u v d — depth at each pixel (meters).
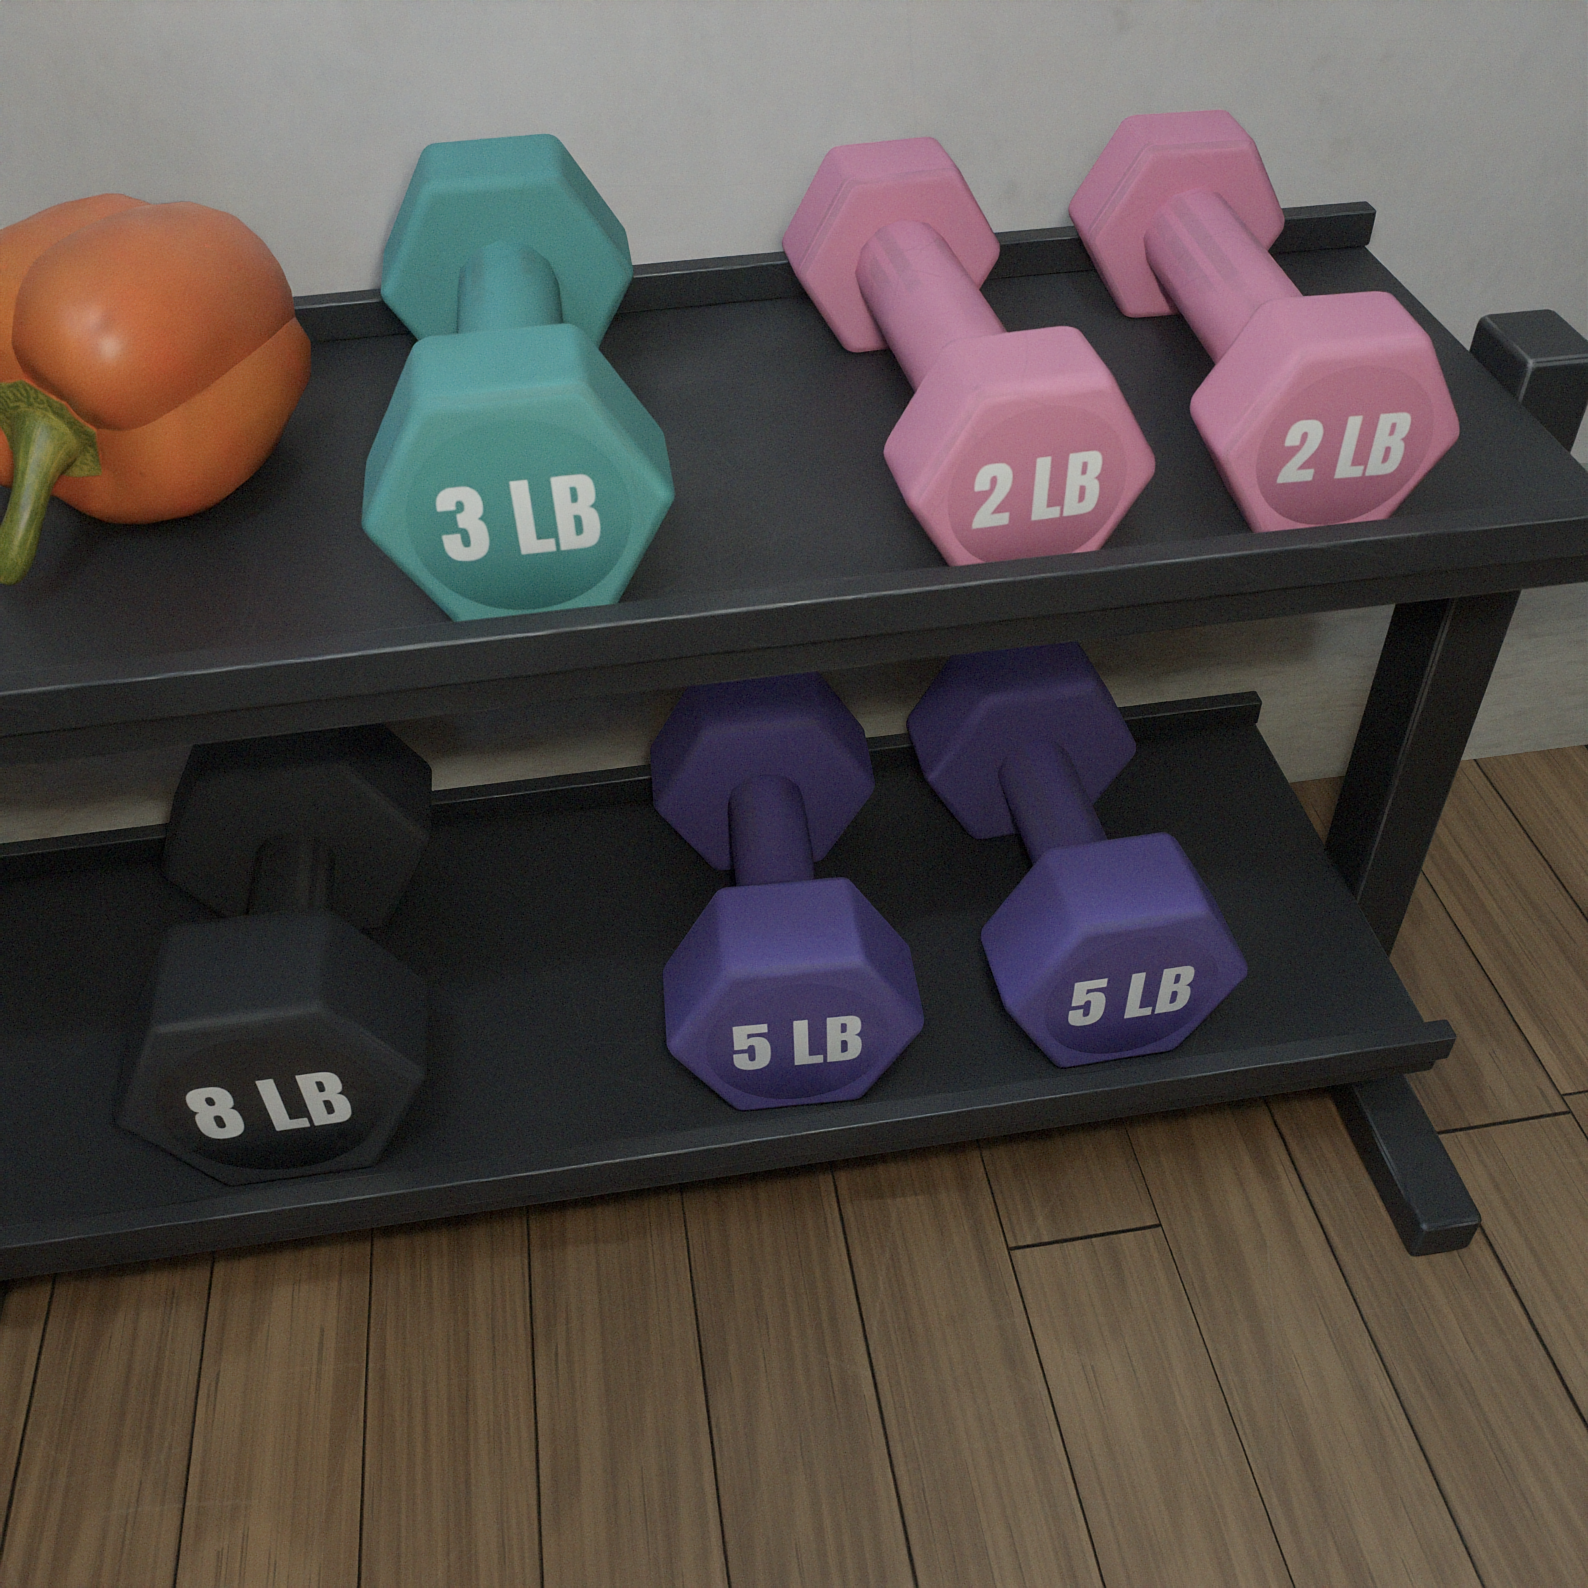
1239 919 0.556
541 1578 0.484
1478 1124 0.597
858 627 0.350
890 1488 0.502
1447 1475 0.500
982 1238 0.566
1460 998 0.641
